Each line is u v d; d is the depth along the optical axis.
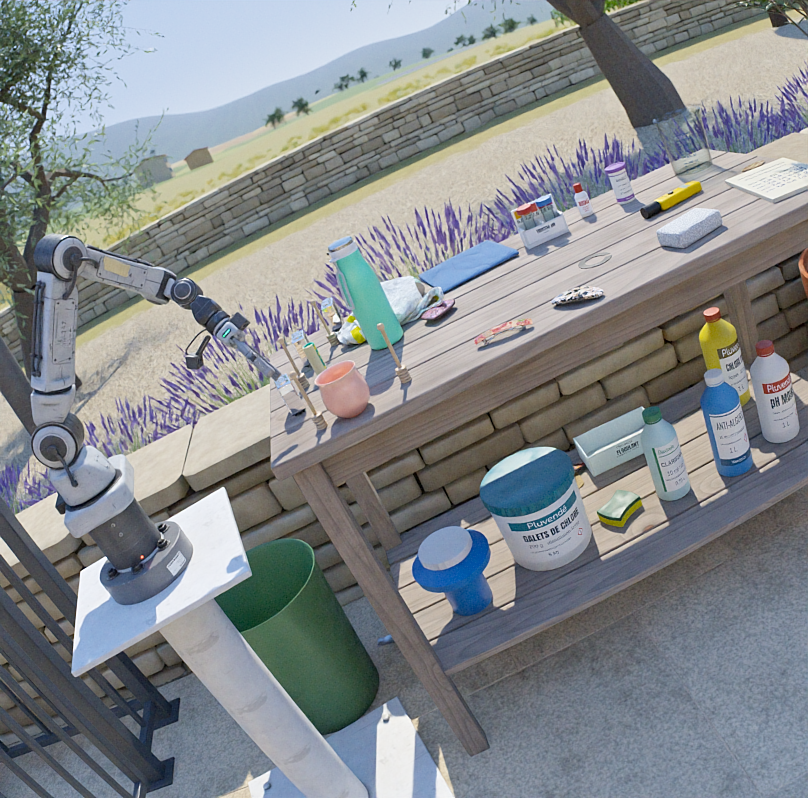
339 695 1.704
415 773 1.524
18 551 1.756
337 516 1.232
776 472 1.479
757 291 2.057
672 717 1.382
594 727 1.450
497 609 1.526
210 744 1.879
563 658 1.658
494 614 1.507
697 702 1.386
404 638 1.355
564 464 1.524
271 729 1.326
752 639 1.451
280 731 1.336
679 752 1.302
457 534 1.516
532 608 1.474
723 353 1.666
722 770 1.220
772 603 1.505
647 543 1.486
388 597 1.312
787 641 1.399
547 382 2.076
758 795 1.138
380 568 1.288
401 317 1.452
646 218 1.415
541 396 2.058
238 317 1.204
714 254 1.158
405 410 1.162
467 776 1.476
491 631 1.467
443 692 1.426
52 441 1.059
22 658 1.516
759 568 1.610
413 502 2.136
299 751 1.366
